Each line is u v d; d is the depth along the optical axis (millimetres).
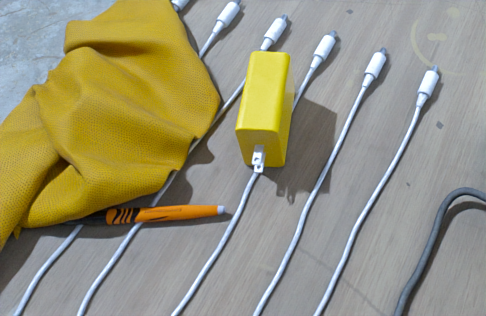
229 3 582
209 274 438
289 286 435
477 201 479
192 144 498
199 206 459
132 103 500
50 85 525
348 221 466
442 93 541
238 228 460
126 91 511
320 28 581
